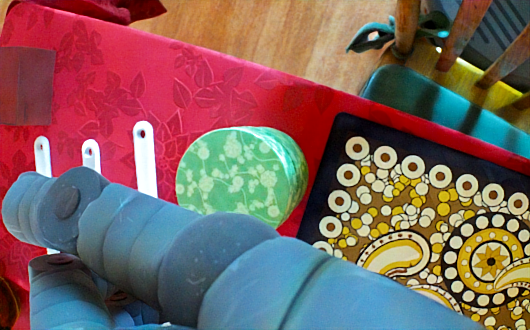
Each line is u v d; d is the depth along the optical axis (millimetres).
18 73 348
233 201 275
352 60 1052
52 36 395
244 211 274
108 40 379
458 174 313
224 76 355
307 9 1067
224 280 53
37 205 80
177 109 367
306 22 1071
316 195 340
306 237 345
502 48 736
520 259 305
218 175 276
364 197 332
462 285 318
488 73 517
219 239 59
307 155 344
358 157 330
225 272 55
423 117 569
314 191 340
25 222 81
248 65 349
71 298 71
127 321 118
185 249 60
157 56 368
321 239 342
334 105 335
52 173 407
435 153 316
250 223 63
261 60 1107
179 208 69
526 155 538
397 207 326
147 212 69
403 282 329
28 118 368
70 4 496
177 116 368
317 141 341
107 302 123
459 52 500
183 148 369
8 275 439
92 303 73
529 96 506
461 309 319
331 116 336
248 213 273
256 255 55
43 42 399
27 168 416
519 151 540
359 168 331
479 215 311
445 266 320
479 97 585
